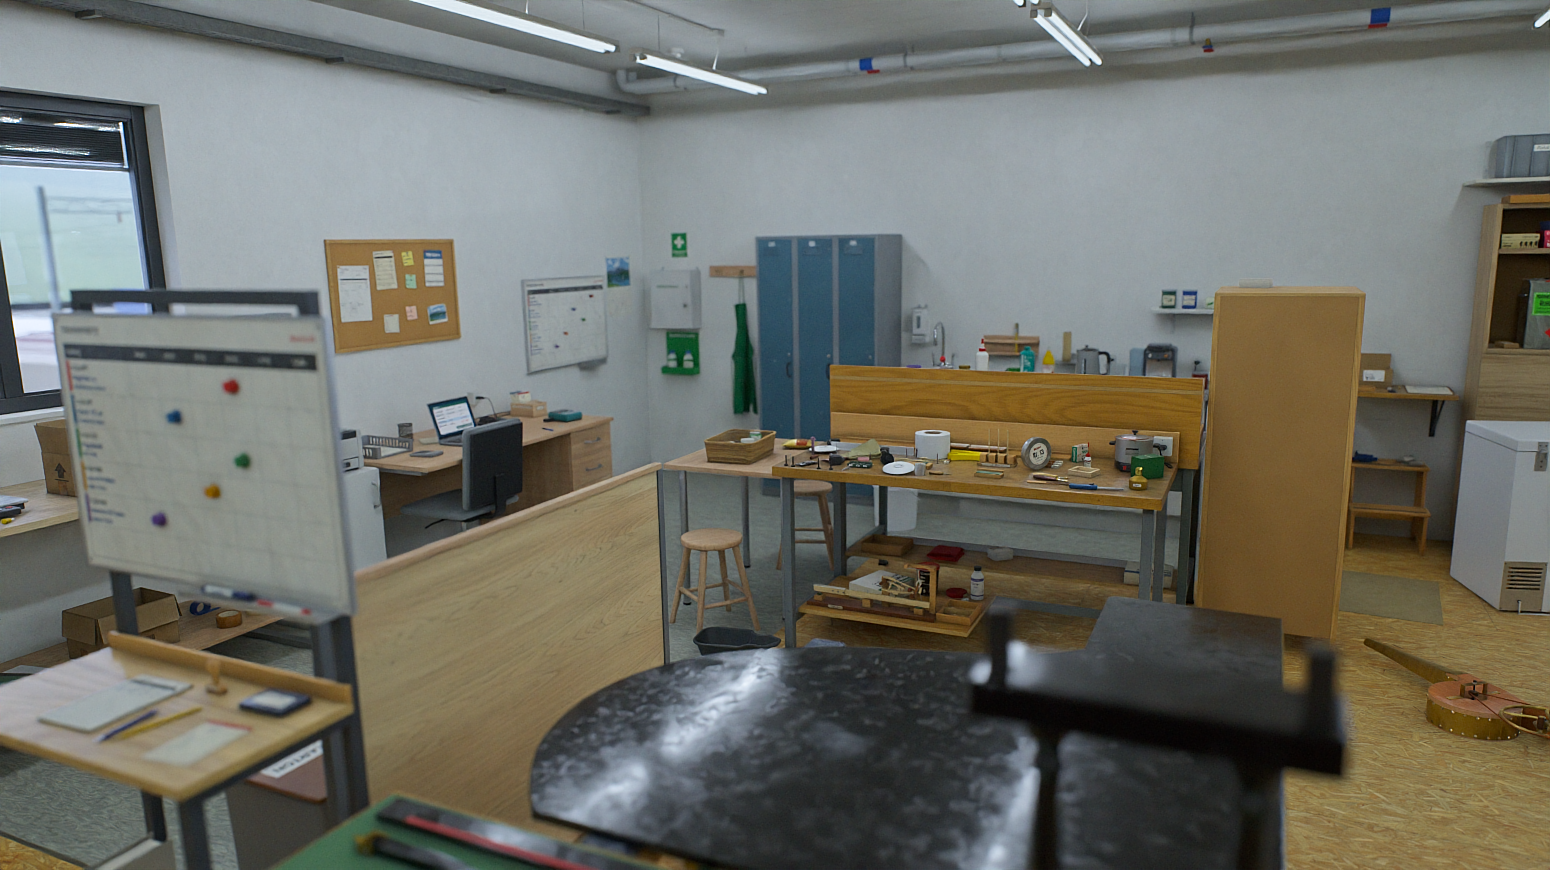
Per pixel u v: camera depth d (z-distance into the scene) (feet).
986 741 7.020
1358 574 18.053
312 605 6.535
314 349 6.136
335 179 17.789
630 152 25.792
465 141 20.561
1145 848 5.610
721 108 24.923
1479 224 18.868
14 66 13.195
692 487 25.398
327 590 6.458
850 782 6.517
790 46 21.761
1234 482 14.542
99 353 7.026
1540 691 13.369
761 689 7.899
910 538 17.191
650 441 27.488
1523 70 18.203
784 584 15.006
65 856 10.251
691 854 5.790
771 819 6.114
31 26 13.344
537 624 9.300
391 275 18.994
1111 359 21.784
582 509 9.810
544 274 23.051
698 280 25.881
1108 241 21.667
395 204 19.033
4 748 12.526
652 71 24.595
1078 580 15.473
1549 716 11.820
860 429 16.312
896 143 23.237
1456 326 19.294
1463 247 19.033
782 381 23.665
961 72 22.352
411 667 7.929
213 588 6.852
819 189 24.213
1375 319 19.836
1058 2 18.124
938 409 15.841
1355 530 20.622
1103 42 19.720
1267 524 14.453
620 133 25.352
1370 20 17.863
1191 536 16.591
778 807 6.242
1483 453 16.733
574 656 9.843
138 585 15.094
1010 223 22.467
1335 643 14.345
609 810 6.241
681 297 25.702
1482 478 16.751
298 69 16.986
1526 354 18.647
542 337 22.994
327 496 6.309
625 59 22.952
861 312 22.548
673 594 17.642
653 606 11.088
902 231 23.533
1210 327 21.113
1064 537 20.616
